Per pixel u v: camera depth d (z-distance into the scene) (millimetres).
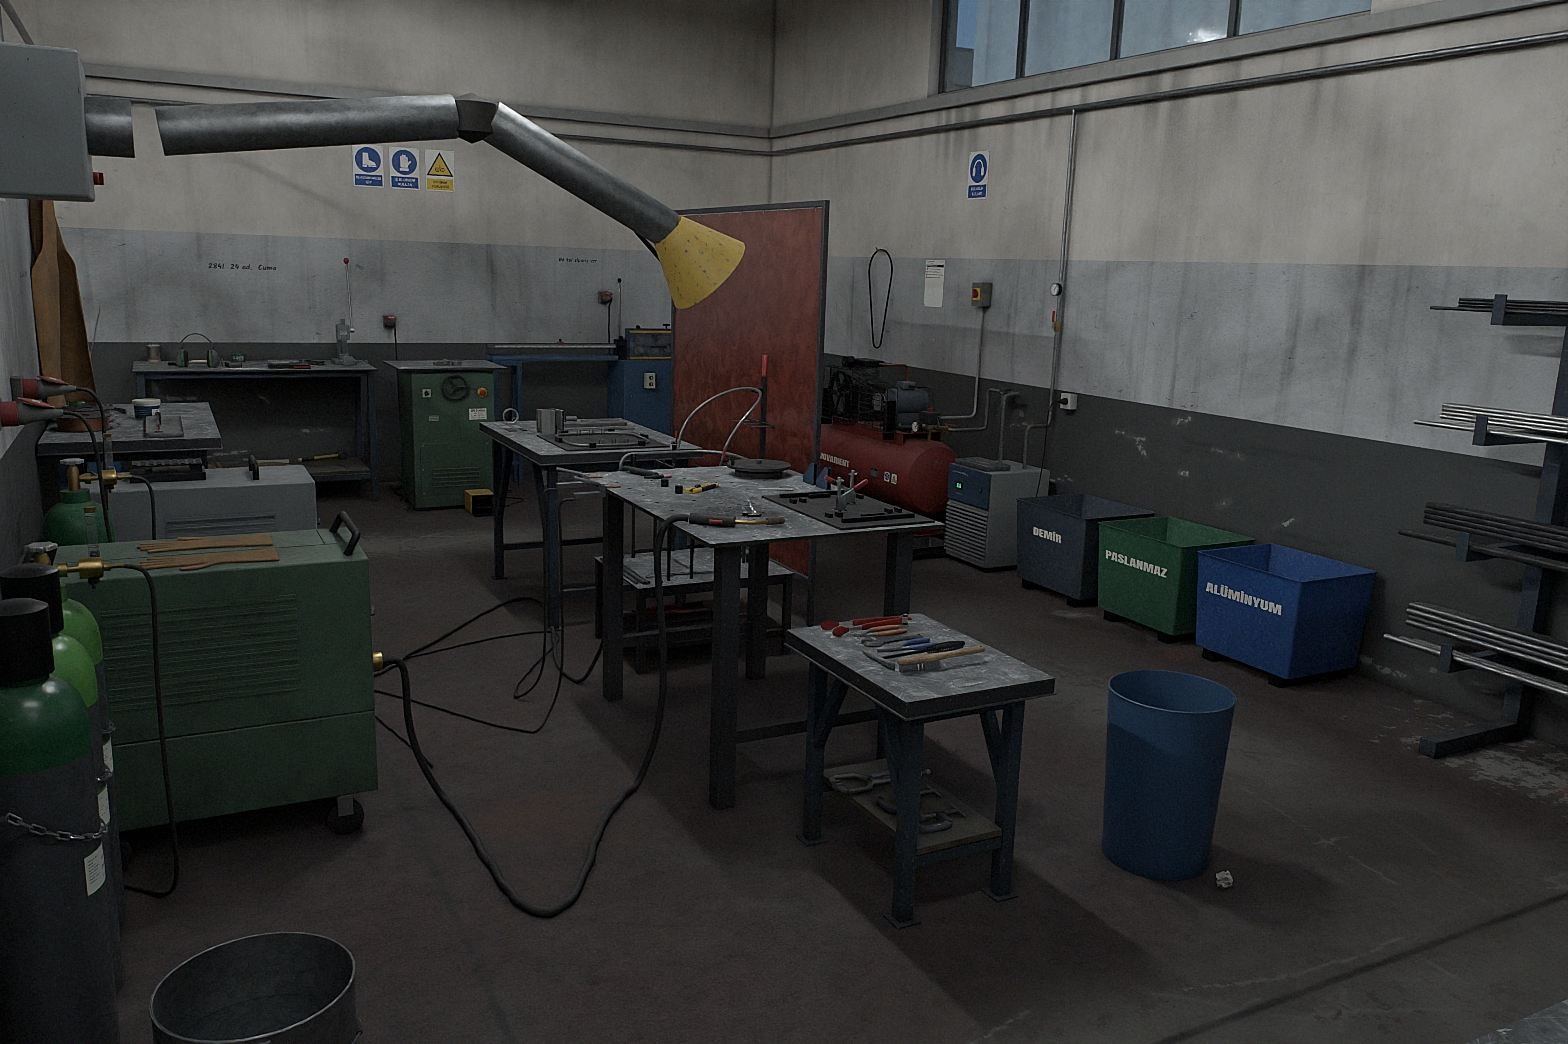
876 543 7212
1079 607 5966
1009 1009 2676
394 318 8298
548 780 3770
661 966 2794
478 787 3703
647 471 4330
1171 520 5910
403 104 3248
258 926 2900
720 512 3767
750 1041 2534
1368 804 3805
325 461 8164
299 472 4471
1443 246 4617
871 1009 2659
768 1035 2556
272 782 3246
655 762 3935
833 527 3605
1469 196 4513
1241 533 5584
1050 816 3641
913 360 7918
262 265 7965
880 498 7461
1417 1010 2726
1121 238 6146
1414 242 4722
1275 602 4830
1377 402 4913
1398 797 3865
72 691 2220
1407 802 3830
